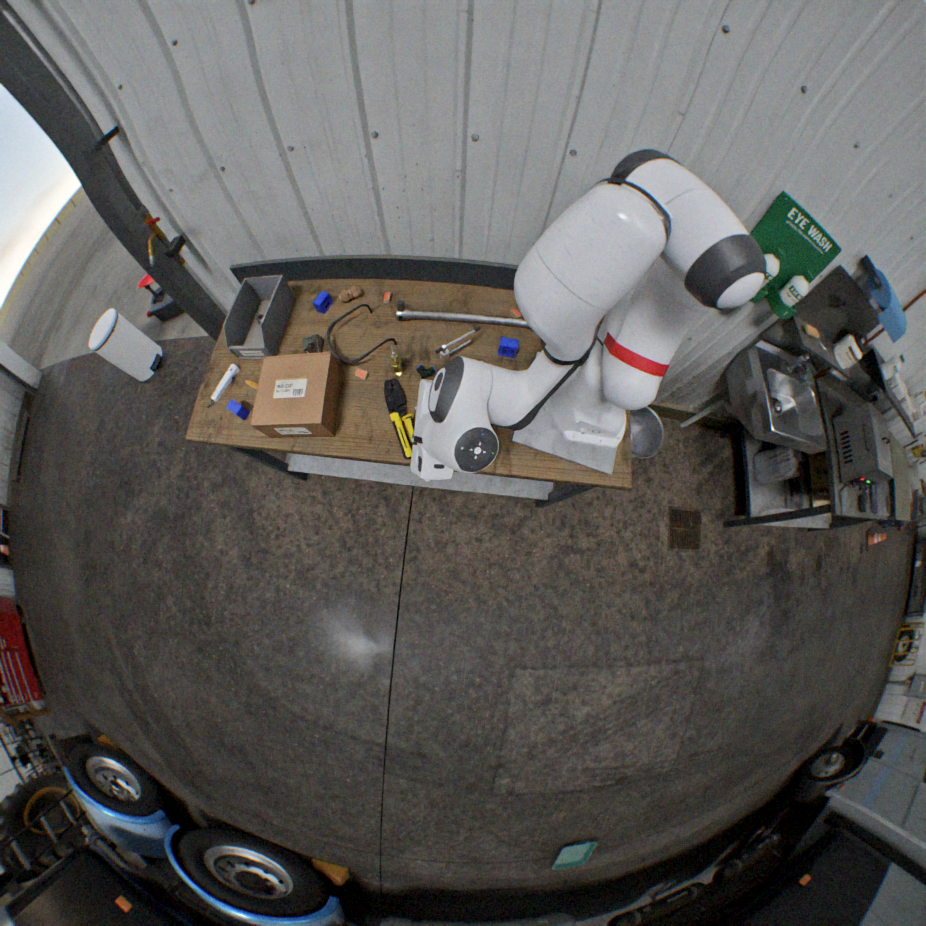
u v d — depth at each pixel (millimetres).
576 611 1612
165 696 1412
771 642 1541
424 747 1447
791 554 1668
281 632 1559
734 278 219
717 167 420
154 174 439
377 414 902
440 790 1384
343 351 941
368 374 920
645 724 1466
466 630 1589
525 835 1294
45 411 1816
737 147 319
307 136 514
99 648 1421
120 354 1490
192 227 742
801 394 1022
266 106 377
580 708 1500
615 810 1319
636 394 521
